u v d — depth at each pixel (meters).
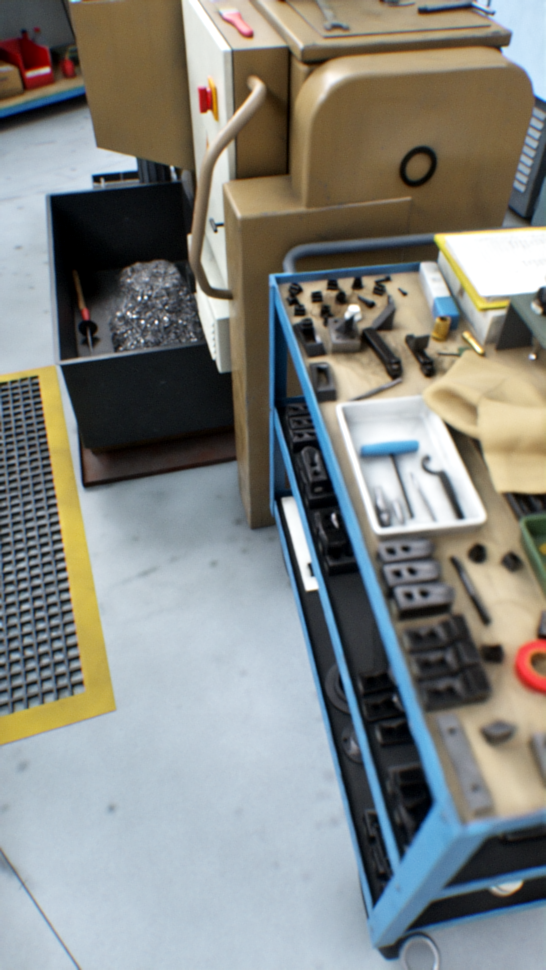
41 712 1.686
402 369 1.139
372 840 1.234
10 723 1.667
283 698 1.728
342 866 1.469
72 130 4.269
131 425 2.163
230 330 1.717
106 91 1.764
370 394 1.105
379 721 1.070
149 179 2.738
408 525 0.922
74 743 1.647
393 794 0.974
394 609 0.830
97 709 1.700
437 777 0.688
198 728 1.674
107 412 2.100
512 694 0.760
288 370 1.660
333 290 1.322
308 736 1.662
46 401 2.483
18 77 4.166
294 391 1.716
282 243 1.404
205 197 1.294
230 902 1.422
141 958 1.356
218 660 1.799
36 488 2.192
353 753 1.346
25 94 4.248
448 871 0.768
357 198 1.377
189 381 2.092
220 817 1.535
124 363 1.983
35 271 3.123
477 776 0.692
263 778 1.594
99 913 1.408
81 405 2.055
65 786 1.579
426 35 1.292
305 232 1.399
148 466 2.276
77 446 2.345
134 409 2.118
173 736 1.660
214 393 2.153
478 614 0.824
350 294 1.315
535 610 0.835
